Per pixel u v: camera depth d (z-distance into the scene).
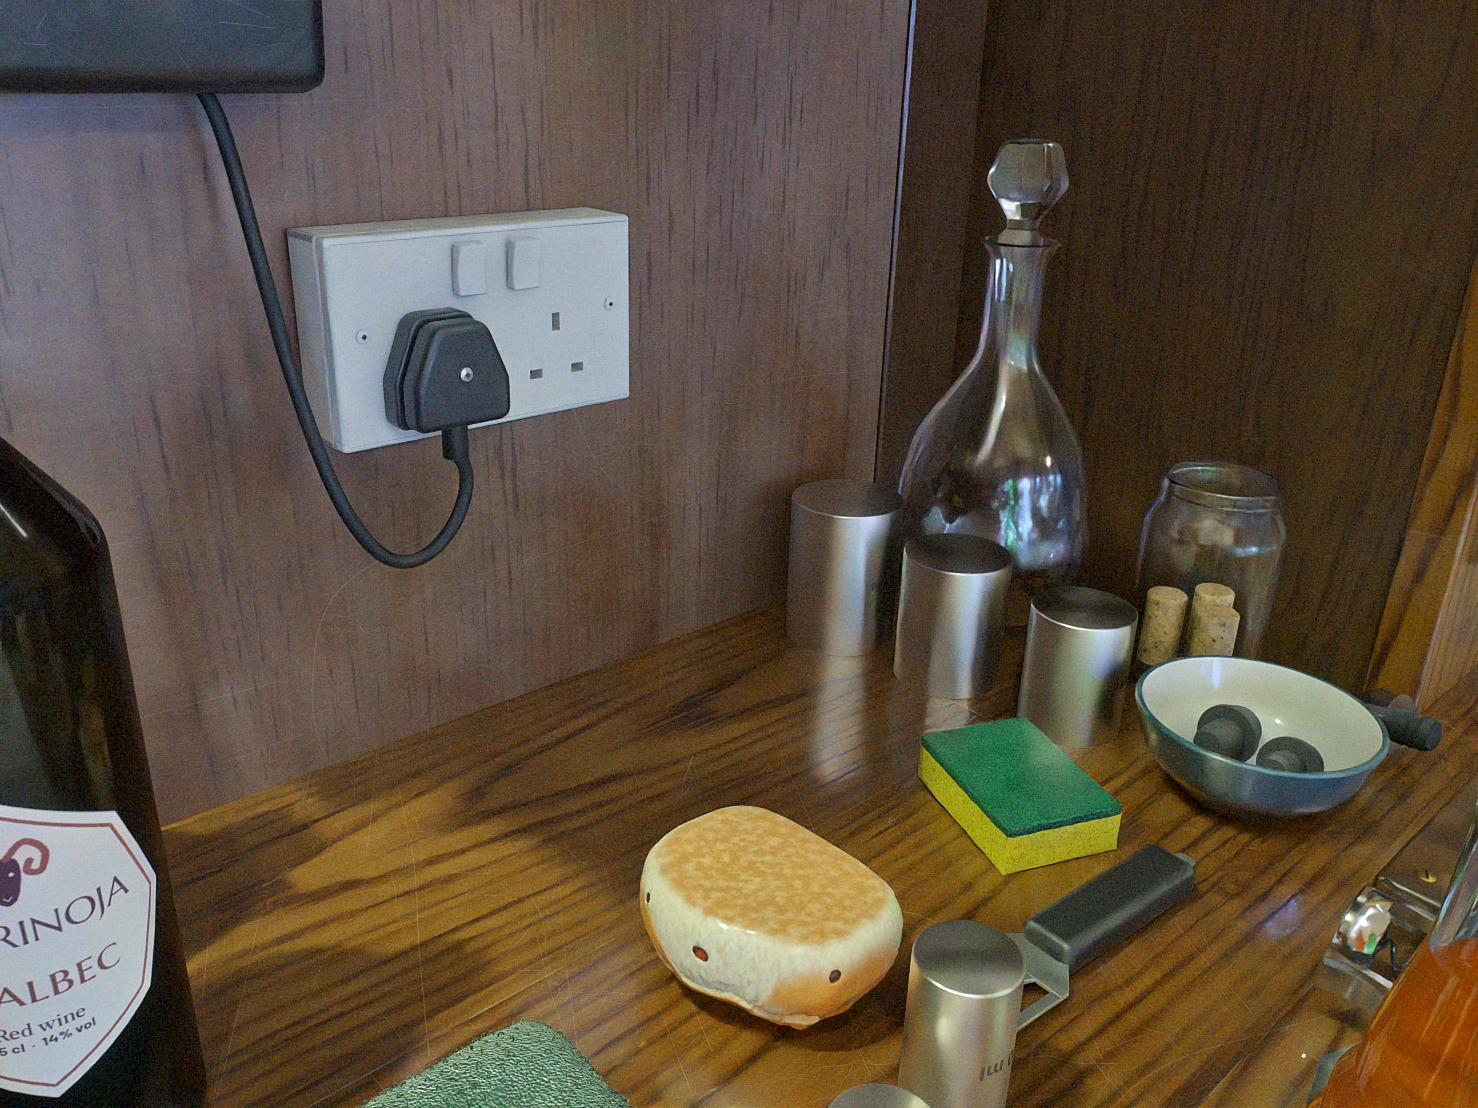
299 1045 0.408
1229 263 0.648
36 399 0.435
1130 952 0.463
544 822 0.529
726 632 0.708
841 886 0.425
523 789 0.553
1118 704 0.600
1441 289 0.575
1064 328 0.734
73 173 0.421
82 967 0.322
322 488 0.521
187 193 0.449
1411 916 0.426
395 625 0.567
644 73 0.569
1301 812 0.519
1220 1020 0.431
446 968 0.444
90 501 0.458
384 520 0.547
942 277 0.763
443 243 0.486
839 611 0.675
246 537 0.505
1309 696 0.584
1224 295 0.655
